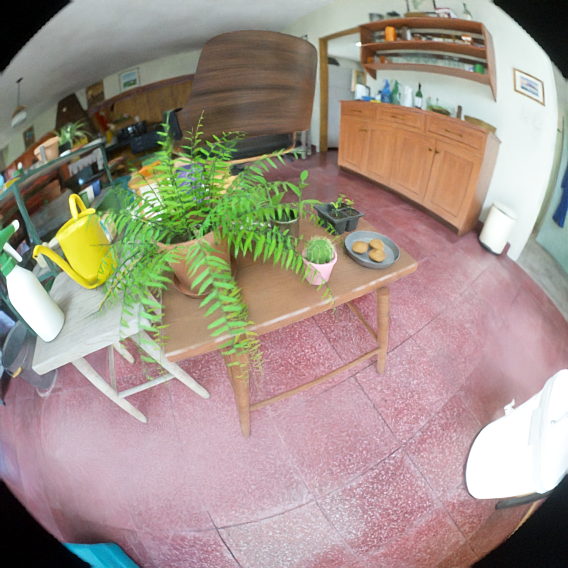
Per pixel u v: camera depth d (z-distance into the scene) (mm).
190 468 433
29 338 439
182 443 492
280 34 349
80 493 212
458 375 588
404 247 1180
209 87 433
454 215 1238
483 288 896
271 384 656
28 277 191
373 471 414
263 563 190
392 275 438
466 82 774
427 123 1096
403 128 1333
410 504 294
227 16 1514
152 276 217
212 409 587
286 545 249
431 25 547
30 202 788
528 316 691
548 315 642
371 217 1451
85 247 299
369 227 579
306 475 431
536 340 566
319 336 785
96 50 972
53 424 387
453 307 828
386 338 523
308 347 753
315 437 519
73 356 246
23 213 277
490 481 175
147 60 2435
